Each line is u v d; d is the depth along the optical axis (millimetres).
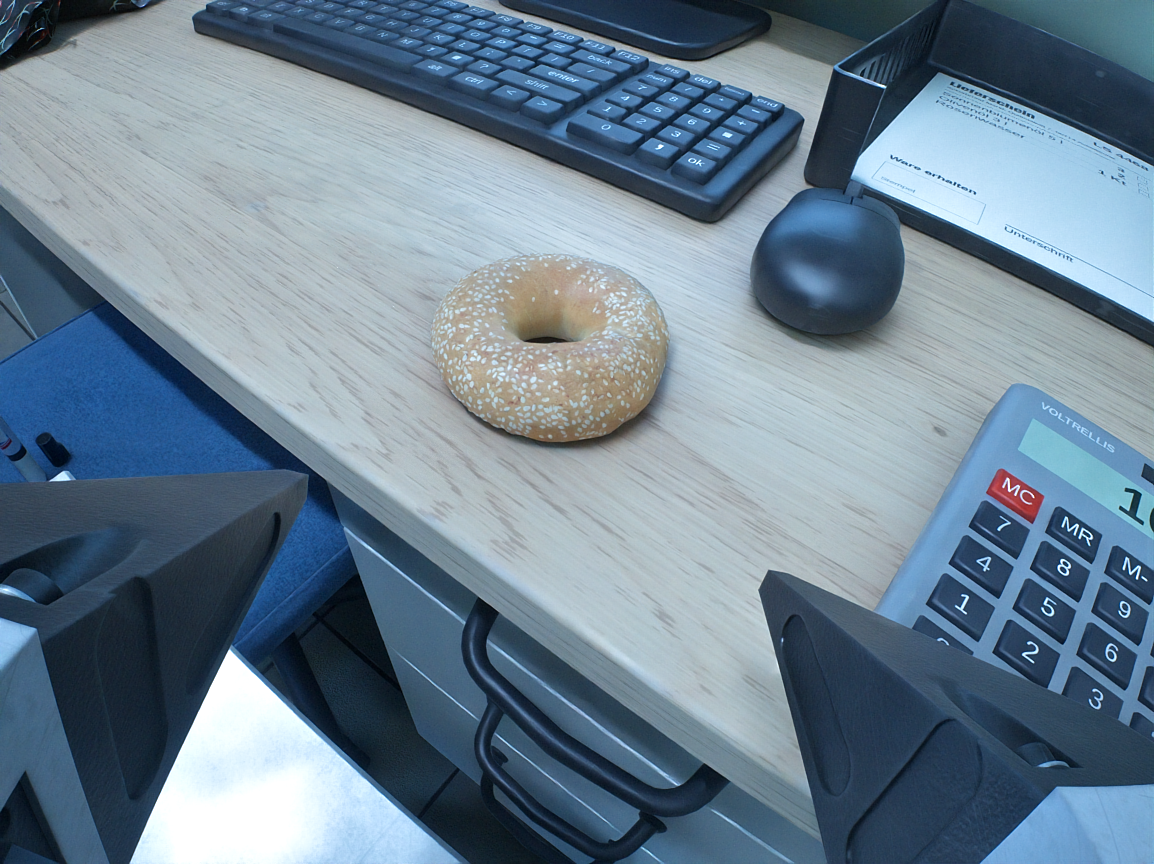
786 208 274
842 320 244
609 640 170
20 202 284
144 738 60
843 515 204
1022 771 55
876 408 239
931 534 185
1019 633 163
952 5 507
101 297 910
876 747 75
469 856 740
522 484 200
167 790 164
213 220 279
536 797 576
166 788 165
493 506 194
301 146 330
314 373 223
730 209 327
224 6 429
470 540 185
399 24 411
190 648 67
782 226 261
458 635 395
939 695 71
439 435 210
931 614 168
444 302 220
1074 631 166
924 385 251
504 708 261
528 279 229
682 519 197
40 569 53
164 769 65
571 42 405
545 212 307
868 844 72
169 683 63
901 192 350
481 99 355
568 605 175
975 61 522
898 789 70
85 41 428
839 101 316
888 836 70
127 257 257
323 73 399
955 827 60
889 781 71
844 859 75
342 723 827
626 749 338
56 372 571
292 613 471
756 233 314
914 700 71
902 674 75
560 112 346
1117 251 343
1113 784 54
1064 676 158
